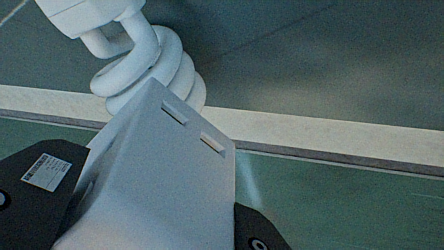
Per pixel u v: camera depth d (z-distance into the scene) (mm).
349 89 202
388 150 237
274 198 359
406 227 330
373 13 160
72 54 250
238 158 314
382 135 227
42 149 109
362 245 394
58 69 270
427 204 288
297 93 217
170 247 102
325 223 374
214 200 127
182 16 194
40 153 107
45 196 93
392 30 165
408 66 178
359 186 295
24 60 273
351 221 352
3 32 251
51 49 252
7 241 76
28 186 93
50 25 231
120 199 98
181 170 125
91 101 295
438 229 316
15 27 243
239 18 184
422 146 224
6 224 80
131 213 98
